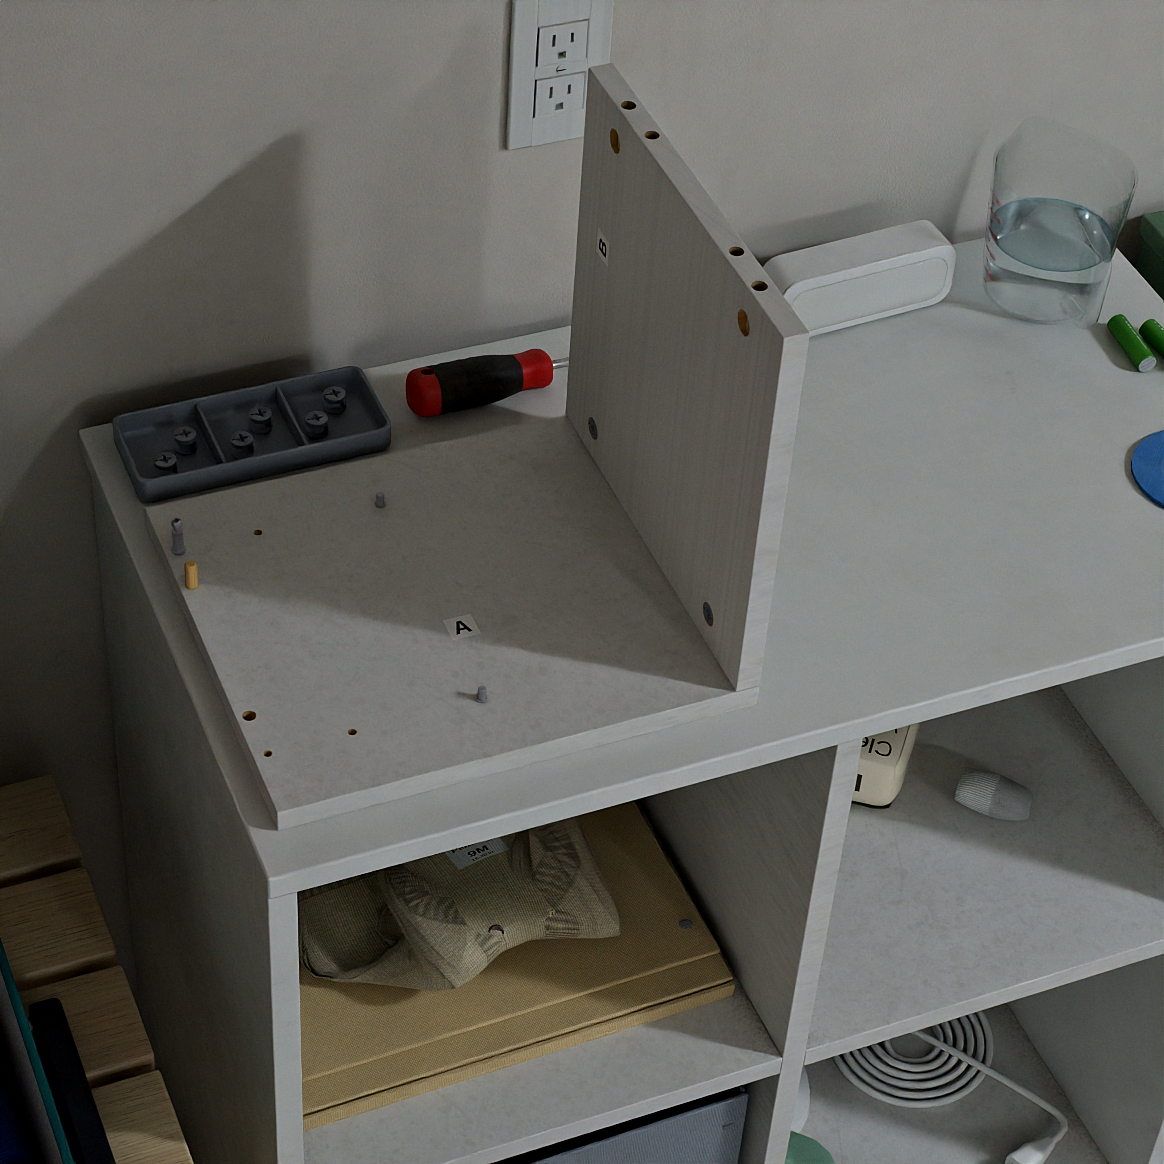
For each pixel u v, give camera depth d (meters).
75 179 1.682
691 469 1.609
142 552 1.706
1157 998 2.152
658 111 1.826
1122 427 1.848
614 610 1.670
